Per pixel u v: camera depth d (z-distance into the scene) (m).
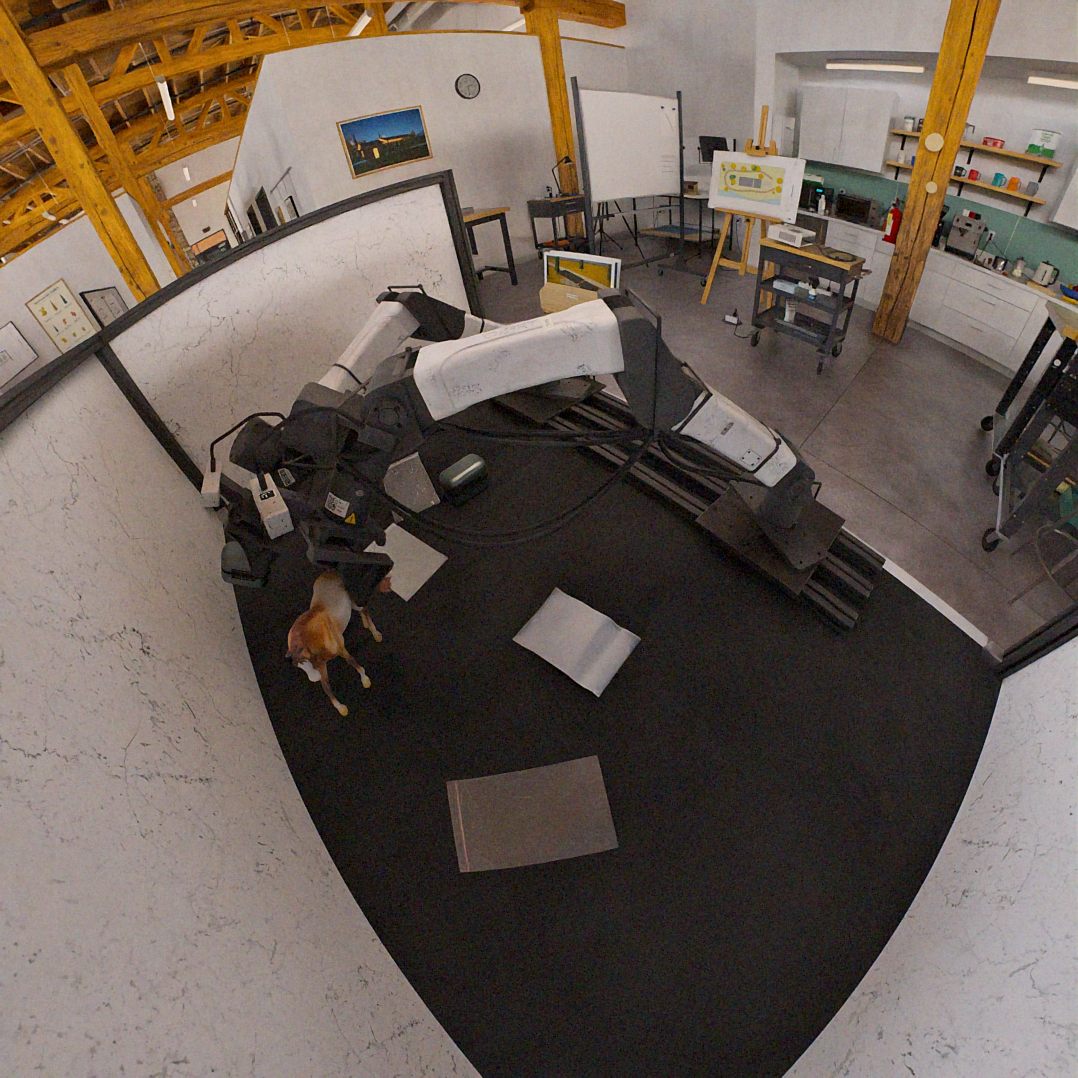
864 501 1.570
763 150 1.877
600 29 2.943
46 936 0.075
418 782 0.462
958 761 0.337
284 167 2.660
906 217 1.797
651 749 0.456
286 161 2.534
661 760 0.446
